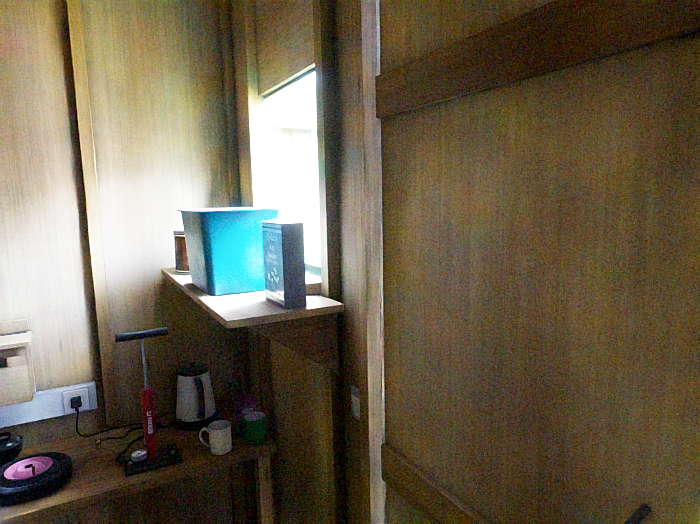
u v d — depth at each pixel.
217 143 2.054
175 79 1.949
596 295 0.670
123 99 1.869
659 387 0.605
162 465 1.638
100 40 1.812
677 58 0.556
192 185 2.024
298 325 1.223
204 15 1.975
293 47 1.472
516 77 0.734
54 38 1.744
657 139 0.582
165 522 2.121
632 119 0.606
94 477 1.590
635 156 0.607
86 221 1.853
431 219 0.969
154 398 2.043
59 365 1.862
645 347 0.616
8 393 1.634
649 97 0.586
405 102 0.980
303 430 1.669
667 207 0.579
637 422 0.634
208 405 1.932
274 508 1.991
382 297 1.161
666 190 0.578
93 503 1.500
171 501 2.123
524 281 0.777
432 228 0.969
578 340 0.700
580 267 0.687
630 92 0.606
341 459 1.394
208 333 2.122
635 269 0.619
